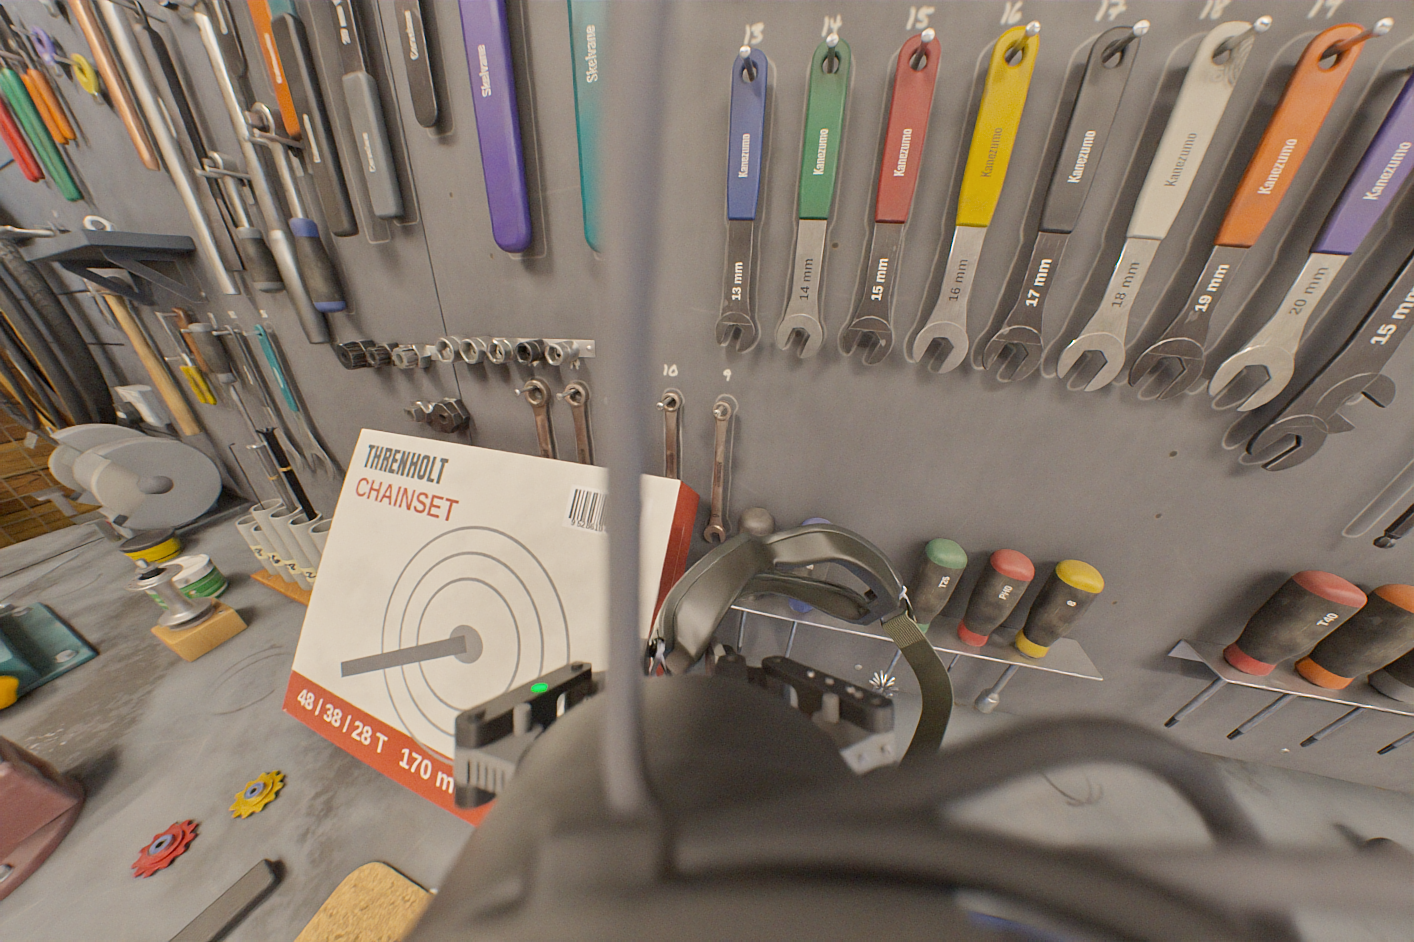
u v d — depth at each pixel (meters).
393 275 0.360
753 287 0.273
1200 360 0.197
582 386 0.351
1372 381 0.170
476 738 0.092
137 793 0.291
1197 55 0.143
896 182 0.207
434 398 0.422
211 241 0.394
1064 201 0.186
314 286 0.358
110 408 0.769
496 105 0.237
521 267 0.317
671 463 0.359
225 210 0.368
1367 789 0.303
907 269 0.238
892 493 0.314
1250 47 0.136
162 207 0.420
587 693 0.136
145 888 0.237
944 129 0.198
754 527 0.323
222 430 0.648
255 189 0.333
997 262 0.220
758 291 0.273
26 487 0.946
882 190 0.211
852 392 0.287
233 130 0.334
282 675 0.416
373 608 0.336
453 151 0.285
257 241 0.370
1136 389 0.225
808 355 0.270
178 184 0.360
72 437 0.616
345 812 0.301
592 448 0.386
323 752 0.345
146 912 0.226
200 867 0.253
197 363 0.565
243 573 0.573
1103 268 0.203
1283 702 0.259
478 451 0.343
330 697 0.328
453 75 0.257
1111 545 0.275
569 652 0.285
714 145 0.236
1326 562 0.228
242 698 0.385
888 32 0.184
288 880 0.255
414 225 0.327
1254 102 0.151
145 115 0.358
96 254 0.412
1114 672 0.325
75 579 0.528
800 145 0.223
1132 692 0.328
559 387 0.364
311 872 0.261
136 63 0.308
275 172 0.343
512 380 0.377
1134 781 0.331
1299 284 0.166
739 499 0.362
